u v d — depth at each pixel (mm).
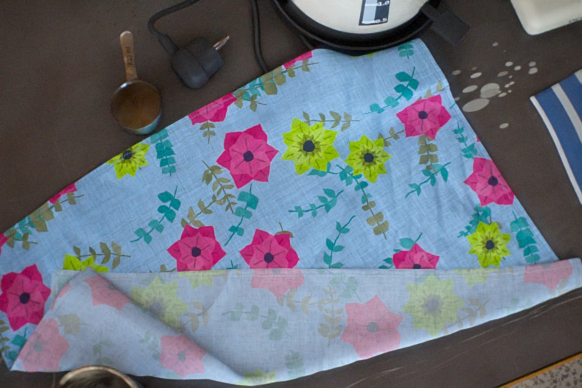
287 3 963
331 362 886
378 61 932
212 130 947
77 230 915
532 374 895
